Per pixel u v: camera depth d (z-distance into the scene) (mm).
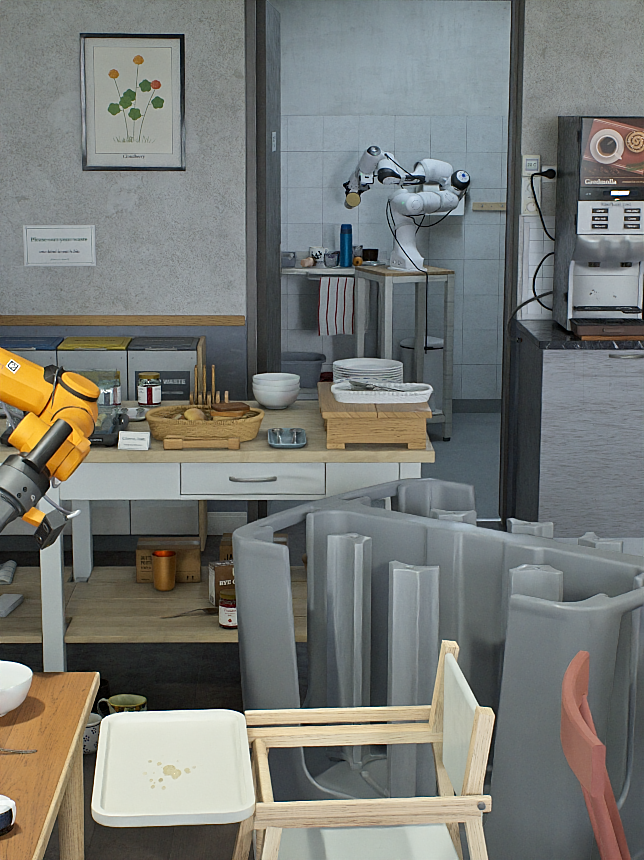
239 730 2590
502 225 9179
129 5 6284
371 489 3934
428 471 7863
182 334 6531
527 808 3141
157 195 6424
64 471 2803
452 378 8514
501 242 9197
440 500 4028
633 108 6395
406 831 2674
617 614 3041
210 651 5250
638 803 3321
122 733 2607
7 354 3040
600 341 5951
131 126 6361
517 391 6601
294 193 9123
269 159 6846
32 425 2801
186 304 6508
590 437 6031
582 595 3375
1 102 6345
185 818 2286
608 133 5864
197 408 4678
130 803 2345
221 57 6328
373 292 9237
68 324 6505
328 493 4579
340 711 2674
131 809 2325
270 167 6916
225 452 4503
